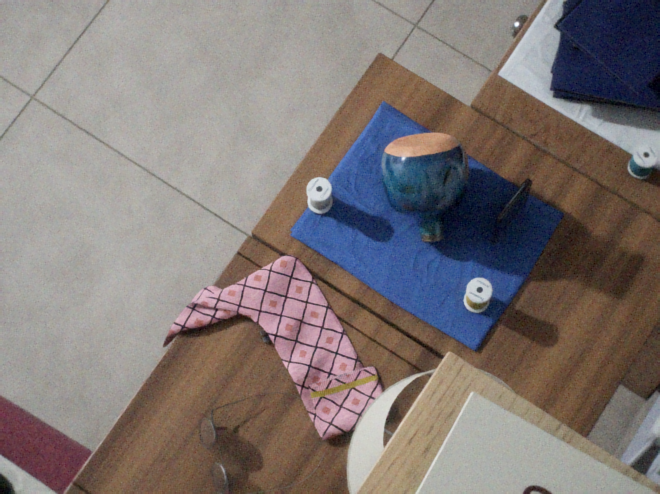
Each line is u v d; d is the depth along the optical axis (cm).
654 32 180.1
